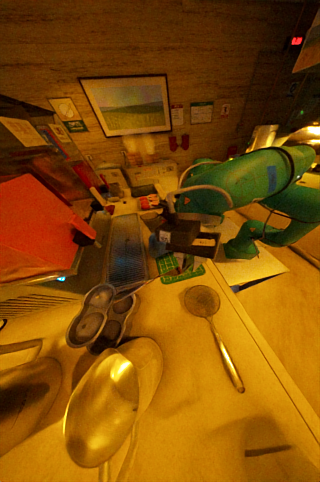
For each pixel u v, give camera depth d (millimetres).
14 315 354
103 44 1475
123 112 1965
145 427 228
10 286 214
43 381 252
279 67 1979
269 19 1605
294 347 832
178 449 210
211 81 1927
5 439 190
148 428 227
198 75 1846
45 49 1417
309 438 209
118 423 201
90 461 143
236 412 233
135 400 250
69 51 1460
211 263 491
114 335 333
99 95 1771
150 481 193
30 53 1415
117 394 255
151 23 1441
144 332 338
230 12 1502
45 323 373
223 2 1442
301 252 1362
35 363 275
